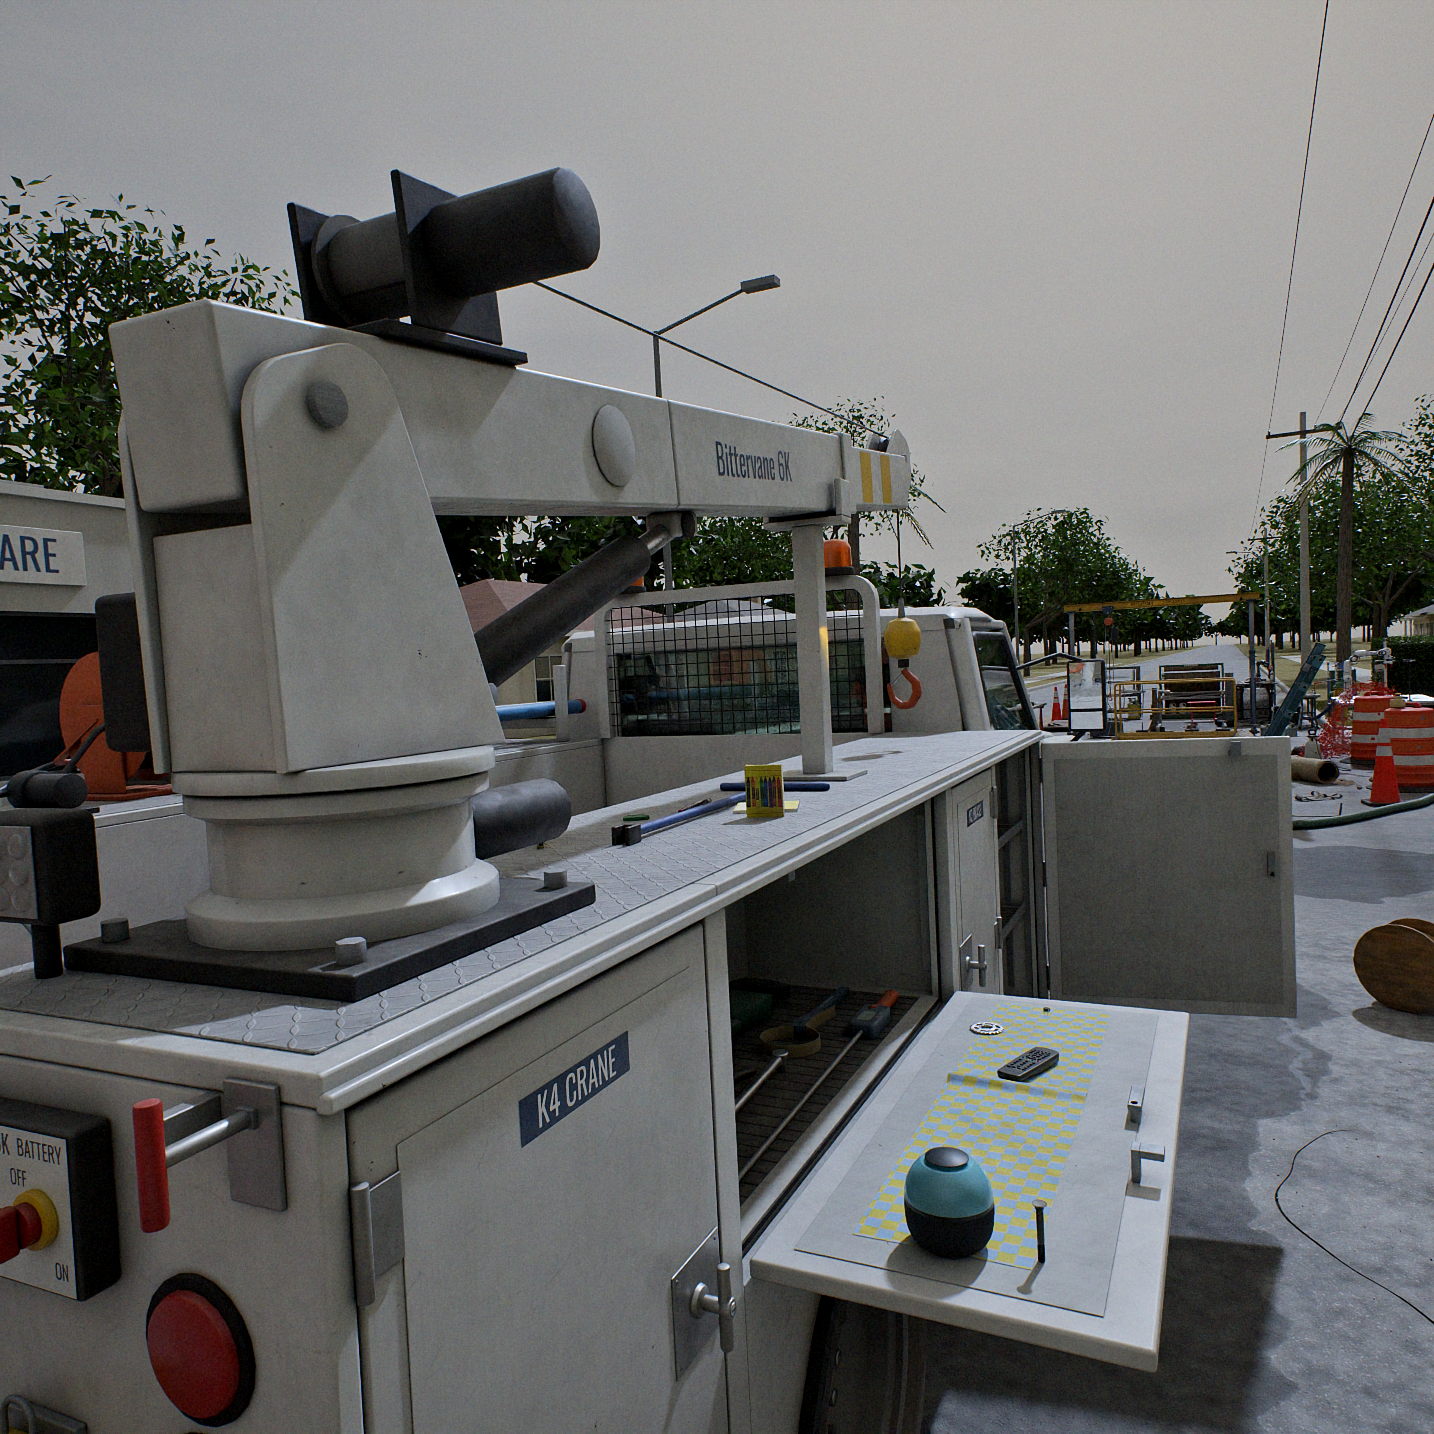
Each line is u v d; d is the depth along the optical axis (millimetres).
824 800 2133
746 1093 1946
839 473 2538
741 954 2771
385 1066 828
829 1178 1651
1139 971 3690
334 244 1262
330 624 1057
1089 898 3718
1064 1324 1273
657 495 1721
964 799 2692
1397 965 5126
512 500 1371
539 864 1572
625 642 4622
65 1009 966
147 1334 871
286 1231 802
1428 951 5012
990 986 2918
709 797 2276
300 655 1022
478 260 1193
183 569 1057
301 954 1017
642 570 1745
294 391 1024
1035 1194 1569
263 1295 818
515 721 4493
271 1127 793
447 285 1233
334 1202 794
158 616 1079
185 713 1071
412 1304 865
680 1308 1269
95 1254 868
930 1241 1405
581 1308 1084
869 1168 1673
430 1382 883
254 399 982
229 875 1082
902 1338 2273
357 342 1132
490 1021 940
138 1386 890
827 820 1864
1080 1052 2108
